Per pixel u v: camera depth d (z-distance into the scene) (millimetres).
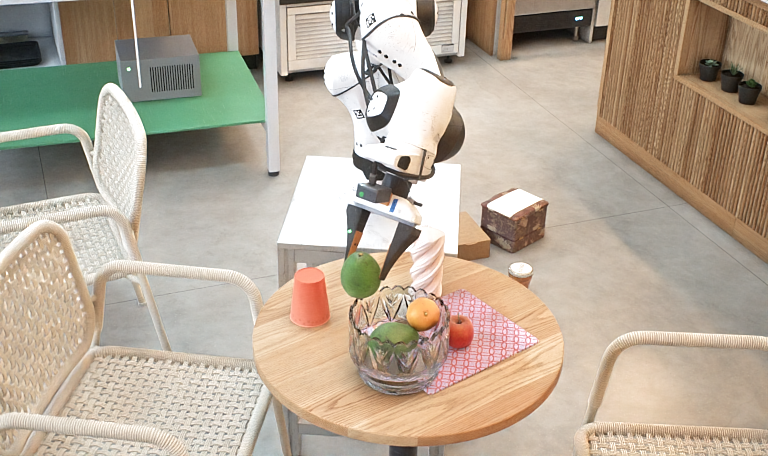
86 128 3967
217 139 4463
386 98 1717
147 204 3931
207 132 4525
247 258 3604
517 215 3624
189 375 2318
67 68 4517
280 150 4383
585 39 5718
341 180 2661
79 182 4076
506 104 4894
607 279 3545
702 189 3952
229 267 3549
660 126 4151
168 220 3827
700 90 3868
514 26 5460
